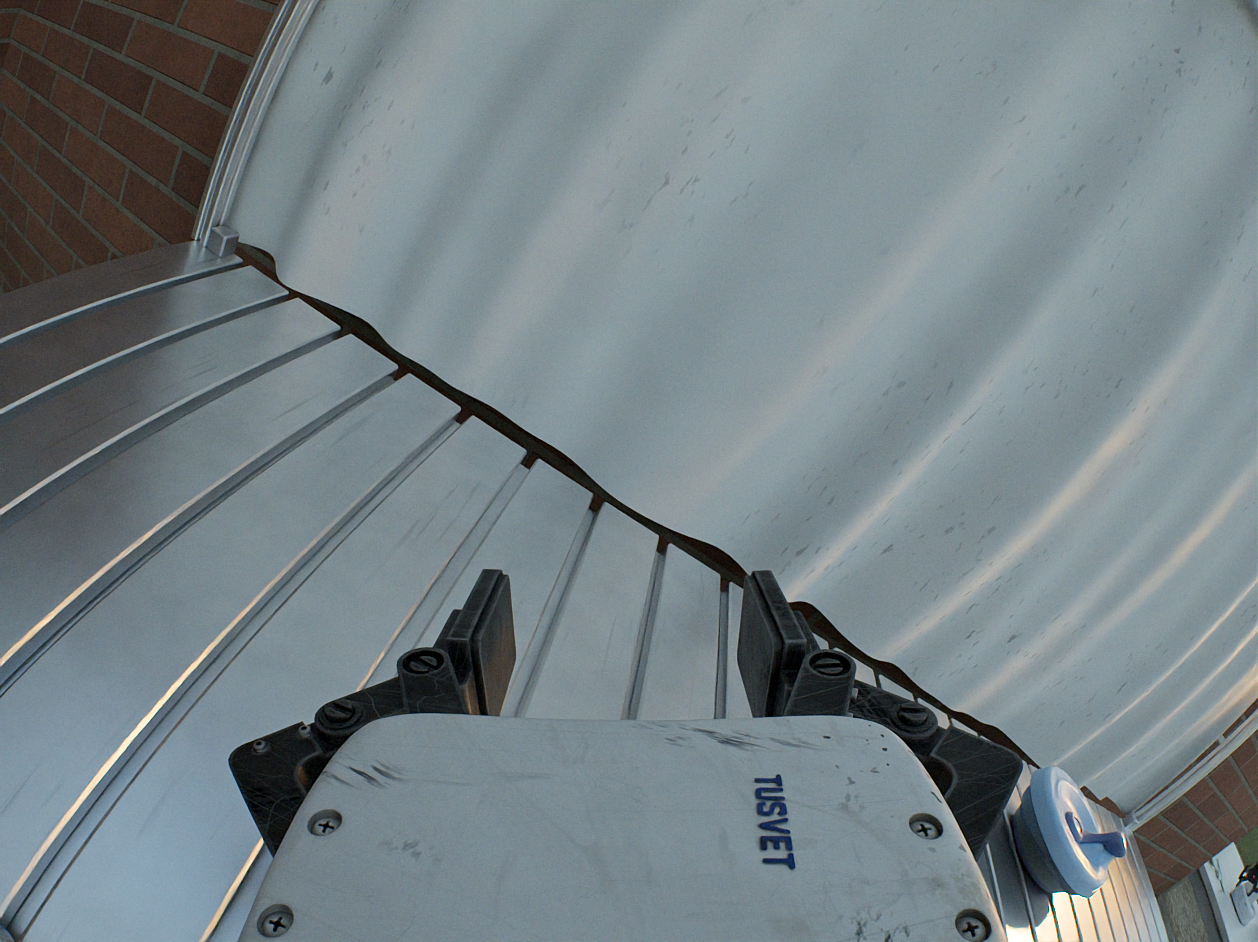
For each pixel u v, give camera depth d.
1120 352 0.309
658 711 0.278
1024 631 0.417
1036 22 0.224
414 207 0.362
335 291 0.387
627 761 0.079
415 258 0.373
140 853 0.102
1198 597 0.372
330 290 0.385
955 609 0.426
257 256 0.549
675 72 0.287
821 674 0.112
